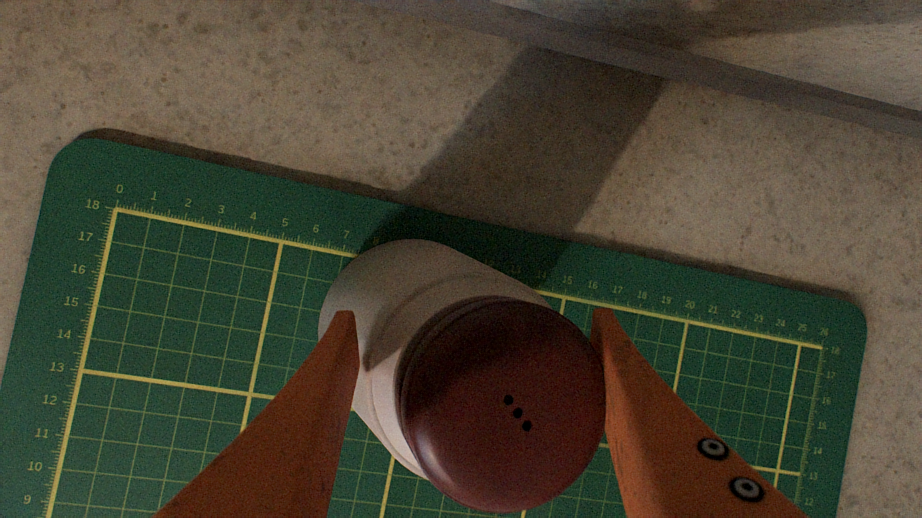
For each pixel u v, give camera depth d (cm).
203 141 20.8
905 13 18.4
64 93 19.9
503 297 12.4
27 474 19.5
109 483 20.0
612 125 23.9
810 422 25.5
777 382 25.2
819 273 25.9
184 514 8.5
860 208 26.3
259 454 9.5
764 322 25.0
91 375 19.8
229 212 20.6
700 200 24.7
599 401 11.7
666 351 24.1
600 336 12.3
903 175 26.8
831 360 25.7
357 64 21.8
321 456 10.2
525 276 22.9
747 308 24.9
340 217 21.4
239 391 20.8
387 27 22.0
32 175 19.7
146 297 20.1
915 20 18.7
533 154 23.2
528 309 11.5
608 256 23.6
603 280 23.5
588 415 11.6
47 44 19.7
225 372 20.7
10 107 19.6
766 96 25.2
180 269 20.3
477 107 22.7
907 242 26.8
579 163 23.6
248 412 20.9
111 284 19.9
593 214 23.8
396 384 12.4
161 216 20.2
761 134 25.3
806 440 25.5
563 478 11.6
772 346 25.1
